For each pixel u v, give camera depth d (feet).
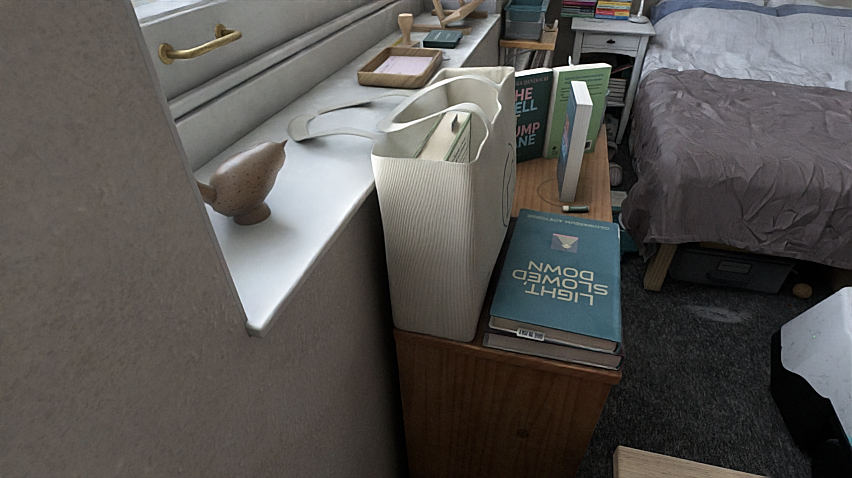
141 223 0.693
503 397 1.947
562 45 10.040
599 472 4.104
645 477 1.737
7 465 0.544
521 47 3.997
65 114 0.554
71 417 0.621
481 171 1.427
